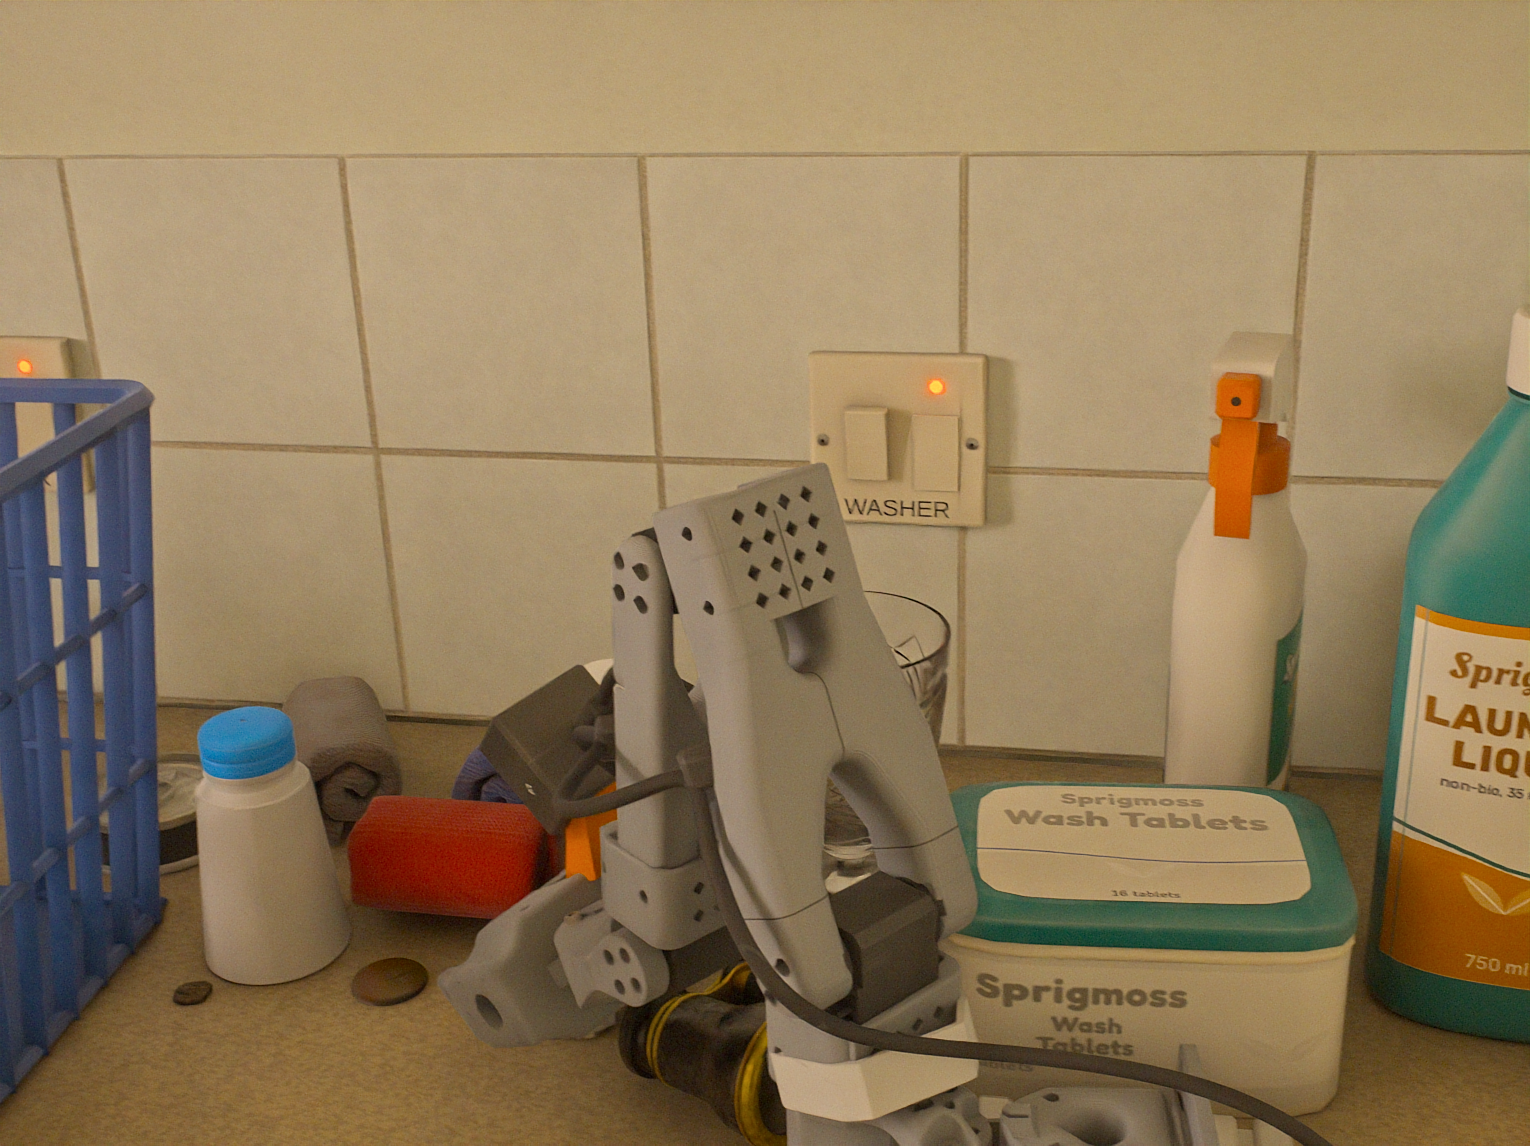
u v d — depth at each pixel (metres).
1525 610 0.637
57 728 0.702
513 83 0.866
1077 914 0.646
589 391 0.908
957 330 0.859
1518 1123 0.660
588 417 0.913
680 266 0.874
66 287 0.944
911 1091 0.498
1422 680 0.667
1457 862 0.681
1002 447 0.876
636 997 0.564
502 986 0.614
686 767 0.494
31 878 0.697
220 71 0.893
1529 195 0.786
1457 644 0.652
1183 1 0.793
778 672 0.485
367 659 0.993
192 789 0.883
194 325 0.938
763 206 0.855
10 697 0.668
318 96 0.888
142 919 0.806
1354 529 0.857
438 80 0.873
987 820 0.706
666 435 0.908
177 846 0.854
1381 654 0.877
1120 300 0.838
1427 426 0.832
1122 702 0.913
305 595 0.986
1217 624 0.754
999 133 0.830
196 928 0.812
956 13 0.814
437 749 0.965
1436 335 0.816
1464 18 0.773
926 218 0.842
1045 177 0.824
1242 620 0.751
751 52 0.838
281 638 0.999
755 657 0.481
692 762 0.494
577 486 0.929
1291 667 0.778
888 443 0.877
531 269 0.890
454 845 0.774
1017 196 0.830
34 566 0.678
